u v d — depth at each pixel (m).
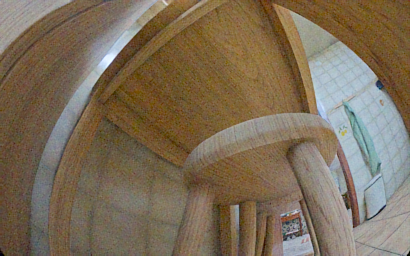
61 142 0.303
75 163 0.266
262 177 0.201
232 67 0.426
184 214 0.180
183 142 0.656
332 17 0.064
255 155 0.159
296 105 0.518
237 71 0.435
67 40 0.086
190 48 0.389
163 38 0.291
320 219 0.080
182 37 0.368
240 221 0.266
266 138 0.145
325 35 1.903
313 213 0.091
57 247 0.088
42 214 0.136
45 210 0.154
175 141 0.652
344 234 0.050
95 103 0.384
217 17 0.333
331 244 0.053
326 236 0.063
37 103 0.088
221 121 0.571
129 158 0.504
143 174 0.523
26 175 0.091
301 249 1.029
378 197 0.449
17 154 0.052
